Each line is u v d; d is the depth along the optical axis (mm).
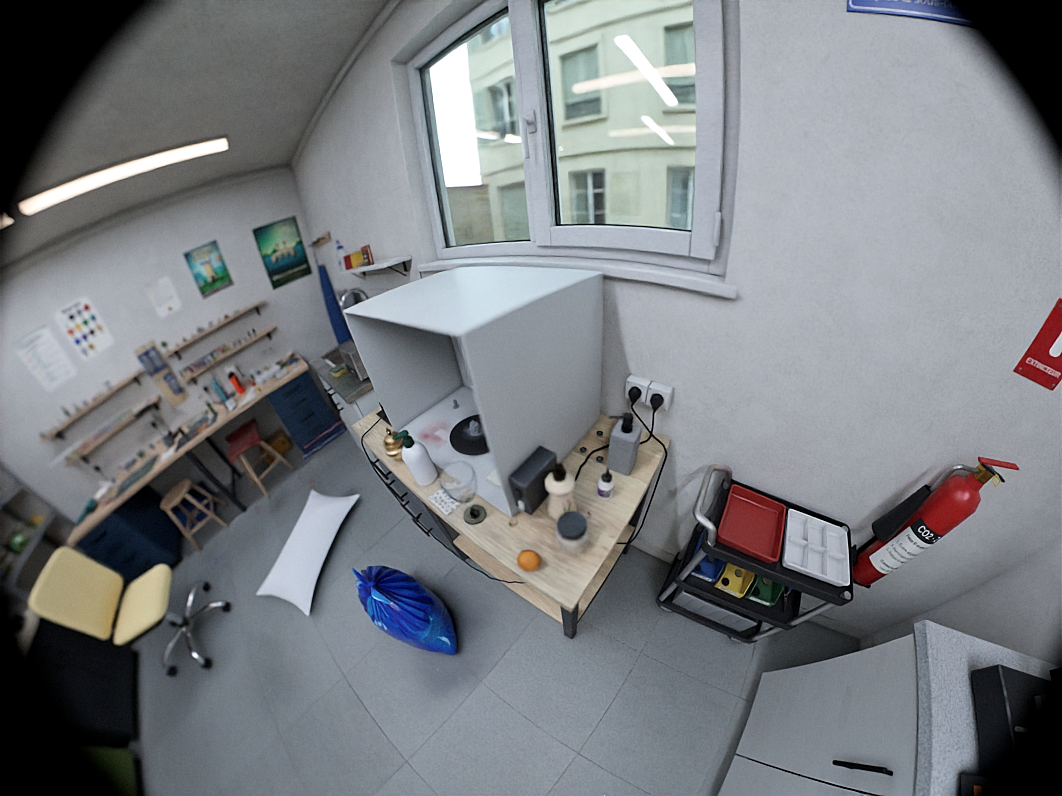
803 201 339
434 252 1148
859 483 514
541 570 582
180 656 614
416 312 519
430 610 906
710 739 596
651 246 639
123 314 767
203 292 1263
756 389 621
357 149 923
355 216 1251
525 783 552
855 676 320
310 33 369
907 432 378
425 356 996
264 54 351
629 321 752
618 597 1166
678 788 475
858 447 486
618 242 683
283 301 1890
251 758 401
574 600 522
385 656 941
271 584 1049
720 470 762
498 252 961
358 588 887
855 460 503
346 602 1134
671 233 588
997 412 198
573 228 730
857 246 313
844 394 466
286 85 576
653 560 1293
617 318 769
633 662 916
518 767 603
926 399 322
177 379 1247
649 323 719
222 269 1333
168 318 1078
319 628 994
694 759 550
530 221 813
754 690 699
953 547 330
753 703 619
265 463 2010
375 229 1205
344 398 1087
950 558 341
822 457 569
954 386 265
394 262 1096
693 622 1008
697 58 292
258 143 903
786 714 442
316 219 1609
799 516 639
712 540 631
